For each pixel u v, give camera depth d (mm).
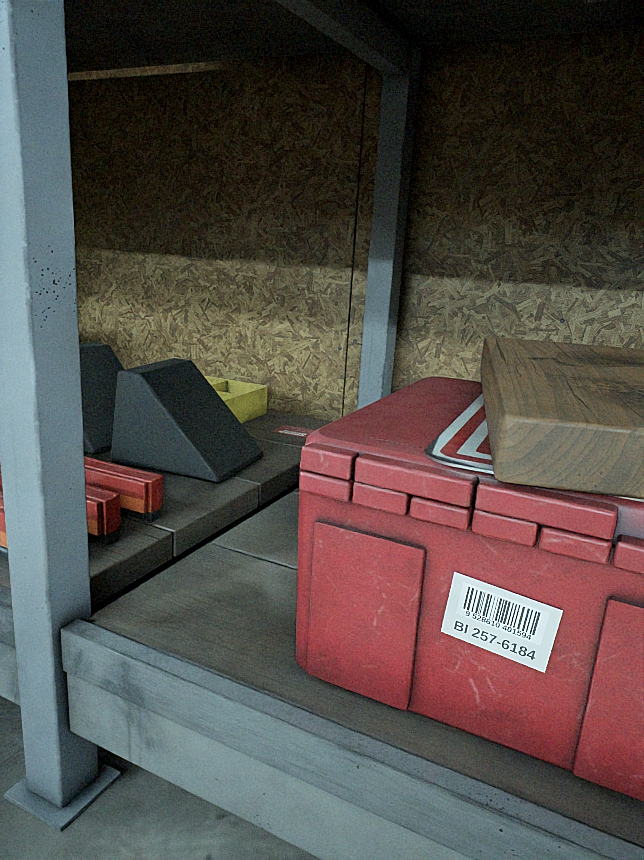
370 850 483
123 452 1018
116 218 1529
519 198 1121
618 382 529
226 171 1368
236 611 642
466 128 1134
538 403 437
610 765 441
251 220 1367
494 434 449
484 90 1108
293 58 1248
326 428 524
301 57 1240
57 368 537
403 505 454
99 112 1483
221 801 546
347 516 496
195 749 546
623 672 421
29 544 568
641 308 1073
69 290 534
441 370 1252
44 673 600
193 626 614
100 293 1603
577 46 1032
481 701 482
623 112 1024
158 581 689
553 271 1122
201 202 1413
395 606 489
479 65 1103
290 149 1292
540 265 1129
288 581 705
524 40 1064
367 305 1206
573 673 444
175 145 1411
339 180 1260
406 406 612
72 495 577
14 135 470
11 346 521
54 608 582
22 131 471
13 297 508
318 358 1368
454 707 494
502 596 452
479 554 454
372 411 586
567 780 459
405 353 1277
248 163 1341
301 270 1340
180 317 1508
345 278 1300
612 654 422
